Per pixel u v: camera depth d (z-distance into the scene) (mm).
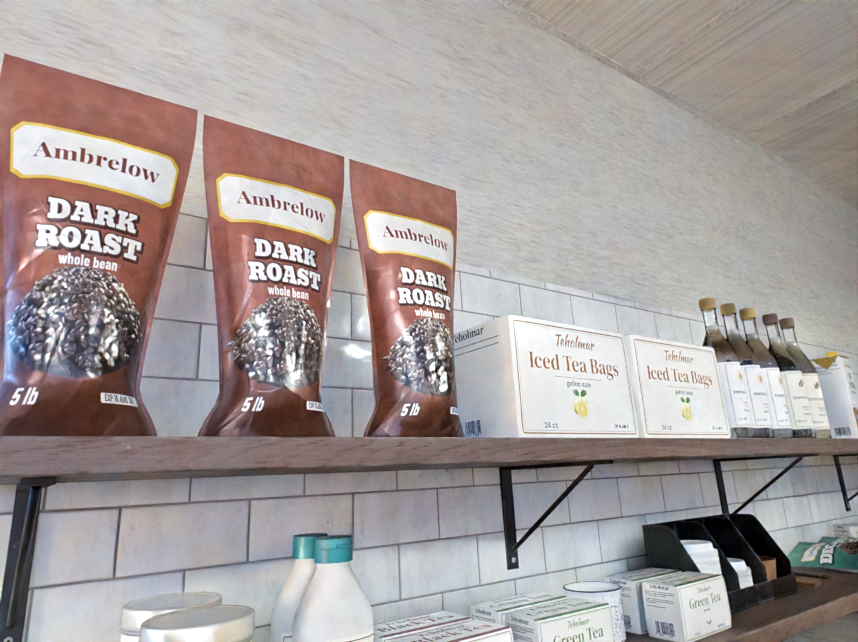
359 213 776
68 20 793
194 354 776
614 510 1176
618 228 1449
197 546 720
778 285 1915
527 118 1345
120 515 682
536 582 1014
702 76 1697
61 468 445
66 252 523
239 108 912
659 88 1734
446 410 721
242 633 525
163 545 699
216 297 635
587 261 1339
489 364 833
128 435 528
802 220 2190
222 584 725
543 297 1216
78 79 611
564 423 825
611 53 1586
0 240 532
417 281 757
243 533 755
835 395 1465
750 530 1251
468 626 703
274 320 619
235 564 741
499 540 990
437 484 947
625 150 1565
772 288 1883
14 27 750
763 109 1869
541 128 1367
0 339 514
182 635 497
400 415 699
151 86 837
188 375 765
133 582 671
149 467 480
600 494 1164
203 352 784
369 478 879
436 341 739
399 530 886
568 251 1307
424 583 887
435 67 1204
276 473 708
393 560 868
